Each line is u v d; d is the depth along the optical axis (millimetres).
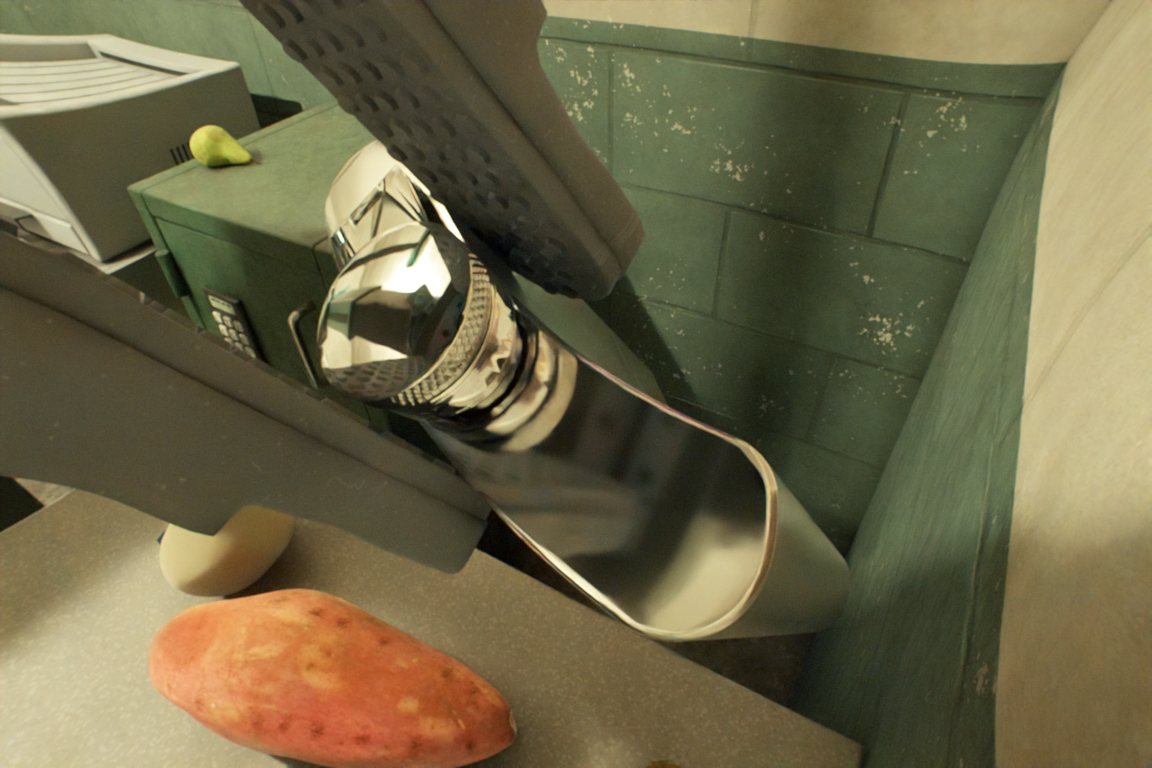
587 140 1025
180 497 53
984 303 558
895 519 658
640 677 378
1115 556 161
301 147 1033
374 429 72
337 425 63
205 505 55
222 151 967
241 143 1063
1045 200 435
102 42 1315
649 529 64
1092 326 239
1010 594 218
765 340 1075
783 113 845
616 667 383
